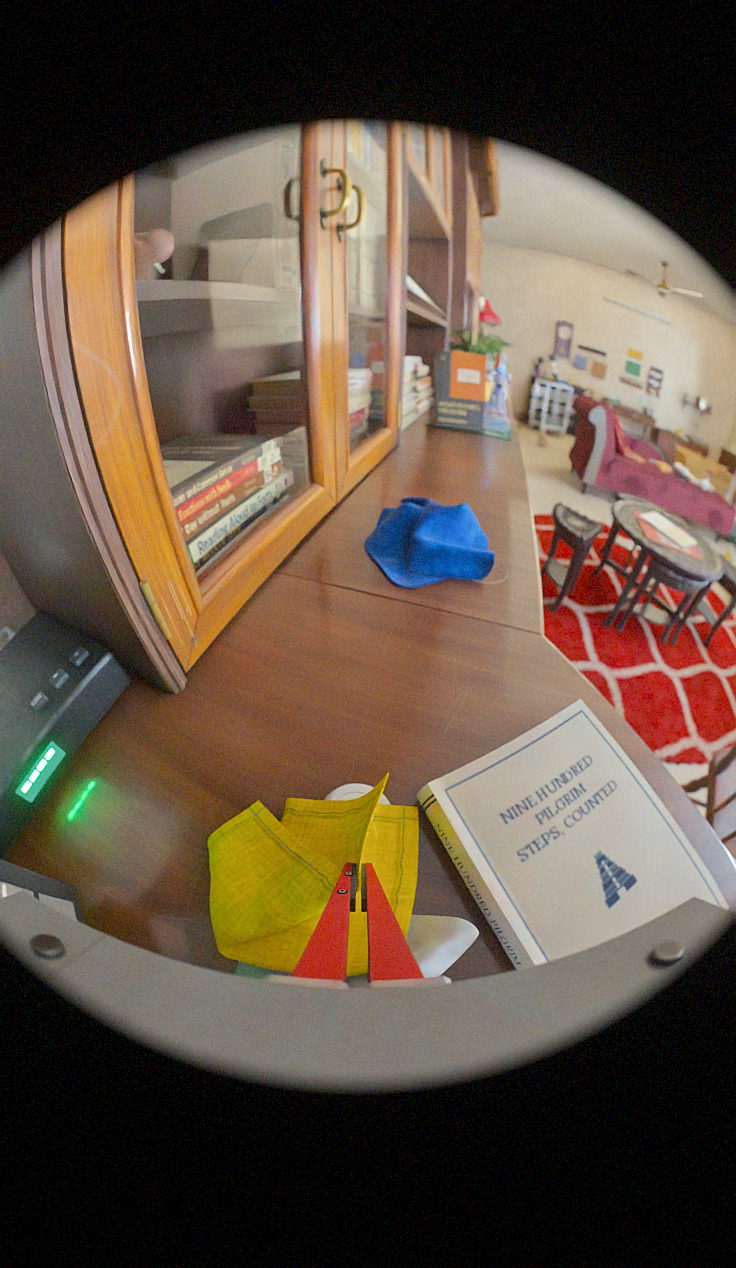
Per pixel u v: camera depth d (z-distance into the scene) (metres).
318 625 0.313
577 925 0.107
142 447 0.171
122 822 0.172
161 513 0.203
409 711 0.248
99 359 0.120
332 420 0.399
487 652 0.289
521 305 3.830
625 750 0.208
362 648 0.294
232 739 0.229
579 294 3.303
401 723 0.241
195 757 0.216
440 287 0.873
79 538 0.162
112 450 0.152
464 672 0.274
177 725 0.234
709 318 2.357
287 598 0.341
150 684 0.260
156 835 0.170
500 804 0.167
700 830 0.144
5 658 0.213
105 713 0.235
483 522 0.459
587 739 0.191
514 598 0.341
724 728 0.957
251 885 0.133
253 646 0.294
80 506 0.144
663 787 0.179
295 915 0.110
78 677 0.206
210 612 0.280
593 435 2.358
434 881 0.158
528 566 0.384
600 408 2.151
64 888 0.101
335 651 0.291
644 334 3.227
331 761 0.219
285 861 0.146
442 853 0.171
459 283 1.243
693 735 0.974
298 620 0.318
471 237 1.189
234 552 0.304
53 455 0.125
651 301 2.777
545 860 0.139
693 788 0.590
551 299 3.562
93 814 0.172
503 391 0.849
